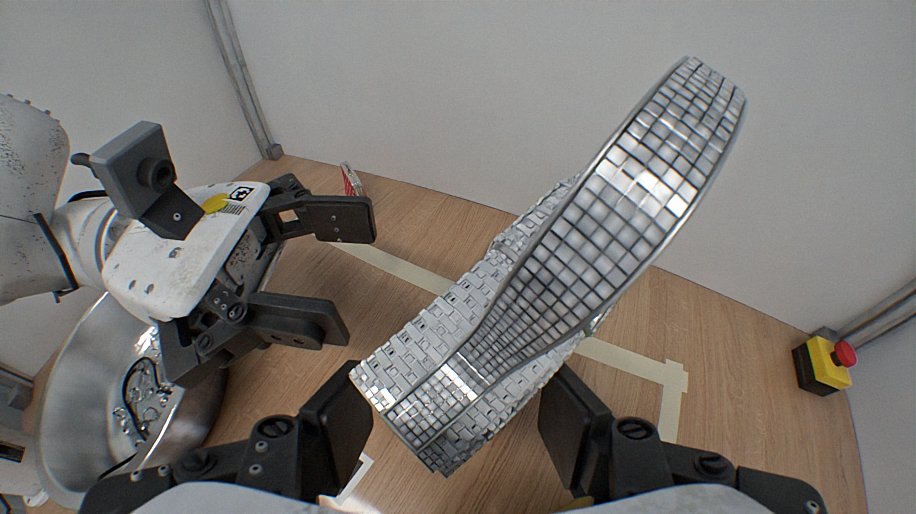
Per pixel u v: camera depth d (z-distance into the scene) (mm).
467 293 90
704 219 276
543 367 80
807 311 237
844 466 114
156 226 88
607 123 273
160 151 82
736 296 310
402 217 447
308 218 146
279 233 149
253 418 231
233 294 96
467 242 406
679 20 156
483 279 92
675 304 321
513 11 228
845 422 147
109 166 56
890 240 111
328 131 510
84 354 171
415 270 373
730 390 229
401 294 348
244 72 467
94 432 139
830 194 150
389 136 449
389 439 232
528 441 229
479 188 442
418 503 191
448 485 203
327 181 536
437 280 361
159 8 242
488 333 68
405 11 272
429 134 409
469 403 73
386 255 392
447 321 86
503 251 96
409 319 324
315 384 266
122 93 261
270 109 544
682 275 349
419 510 186
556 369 81
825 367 171
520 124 330
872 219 122
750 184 213
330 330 106
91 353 182
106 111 246
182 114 399
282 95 489
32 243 57
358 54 348
